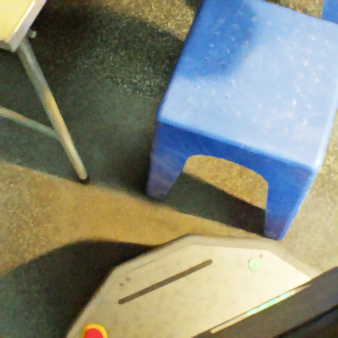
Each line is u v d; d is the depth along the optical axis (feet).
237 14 2.855
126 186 4.140
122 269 3.122
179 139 2.848
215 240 3.155
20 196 4.145
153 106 4.326
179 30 4.525
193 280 3.087
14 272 3.970
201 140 2.755
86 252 4.000
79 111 4.337
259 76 2.735
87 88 4.395
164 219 4.054
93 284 3.927
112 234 4.034
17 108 4.367
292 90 2.713
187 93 2.725
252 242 3.145
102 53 4.486
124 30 4.544
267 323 0.701
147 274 3.106
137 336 3.001
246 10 2.860
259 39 2.806
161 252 3.144
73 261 3.983
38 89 2.625
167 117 2.687
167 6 4.601
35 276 3.957
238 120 2.673
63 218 4.082
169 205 4.085
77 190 4.144
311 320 0.533
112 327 3.021
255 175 4.129
